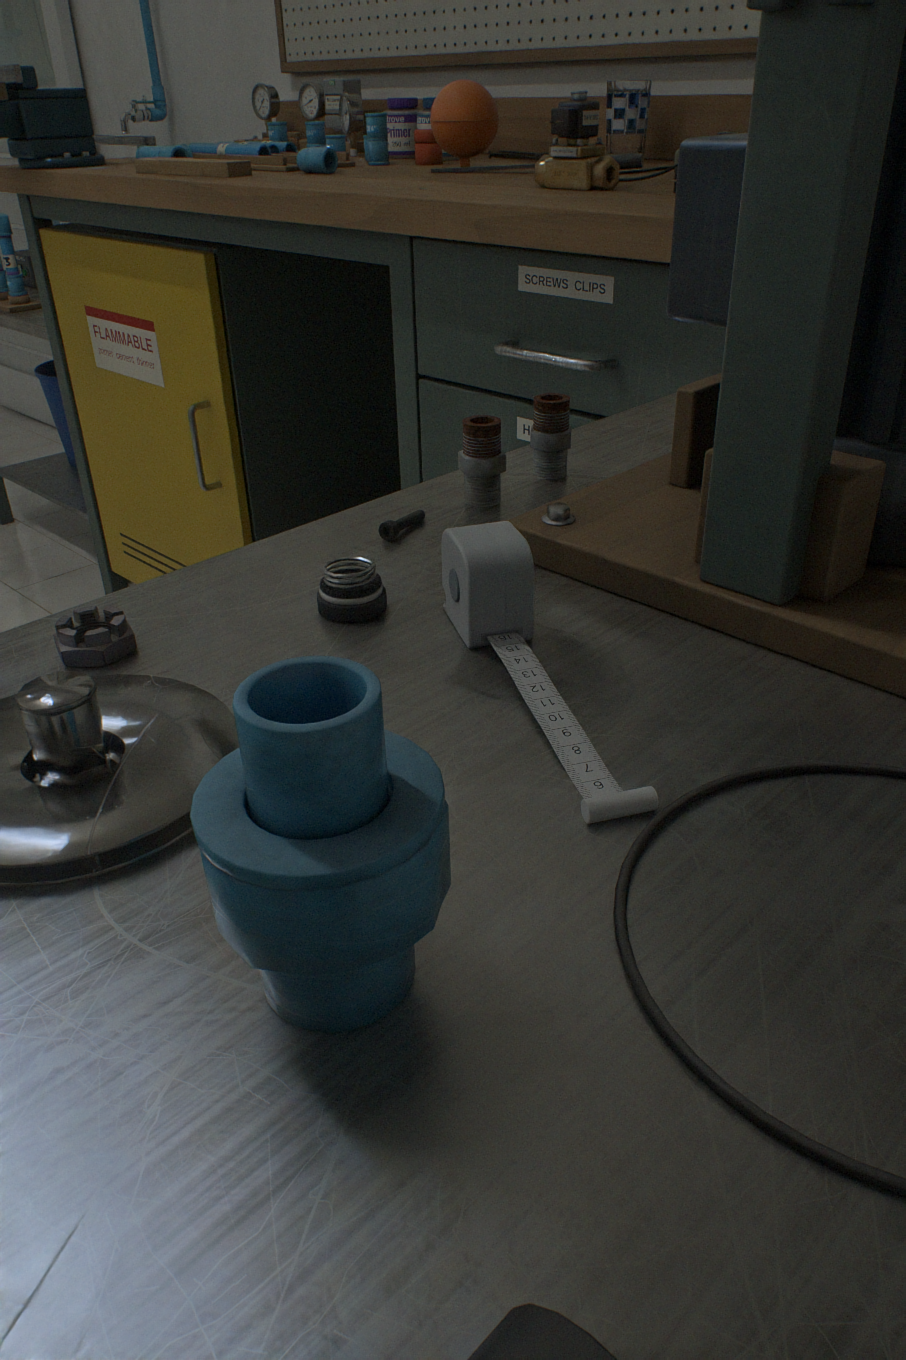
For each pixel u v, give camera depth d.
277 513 1.783
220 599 0.467
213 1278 0.199
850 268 0.352
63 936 0.281
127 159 1.911
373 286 1.765
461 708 0.381
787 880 0.296
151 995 0.262
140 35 2.437
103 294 1.771
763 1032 0.248
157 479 1.890
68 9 2.571
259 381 1.663
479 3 1.720
